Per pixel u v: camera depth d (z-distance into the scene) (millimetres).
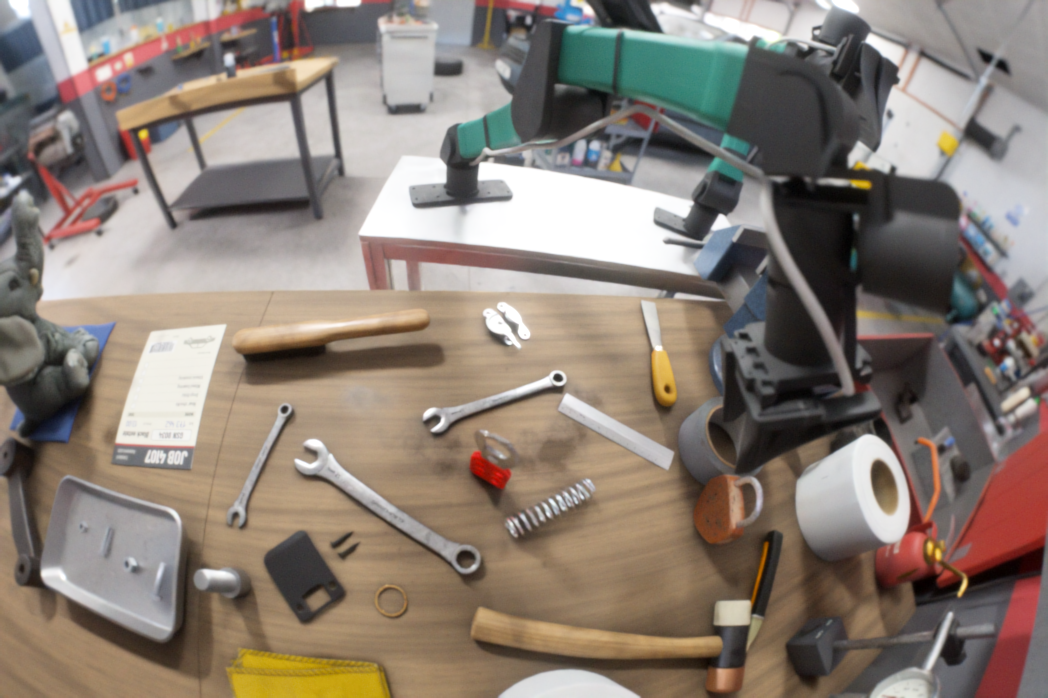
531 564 295
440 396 396
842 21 198
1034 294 1587
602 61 235
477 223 590
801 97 119
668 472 375
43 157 957
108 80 1595
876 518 243
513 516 324
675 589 288
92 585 137
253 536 257
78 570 137
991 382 716
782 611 266
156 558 195
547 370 442
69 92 1167
